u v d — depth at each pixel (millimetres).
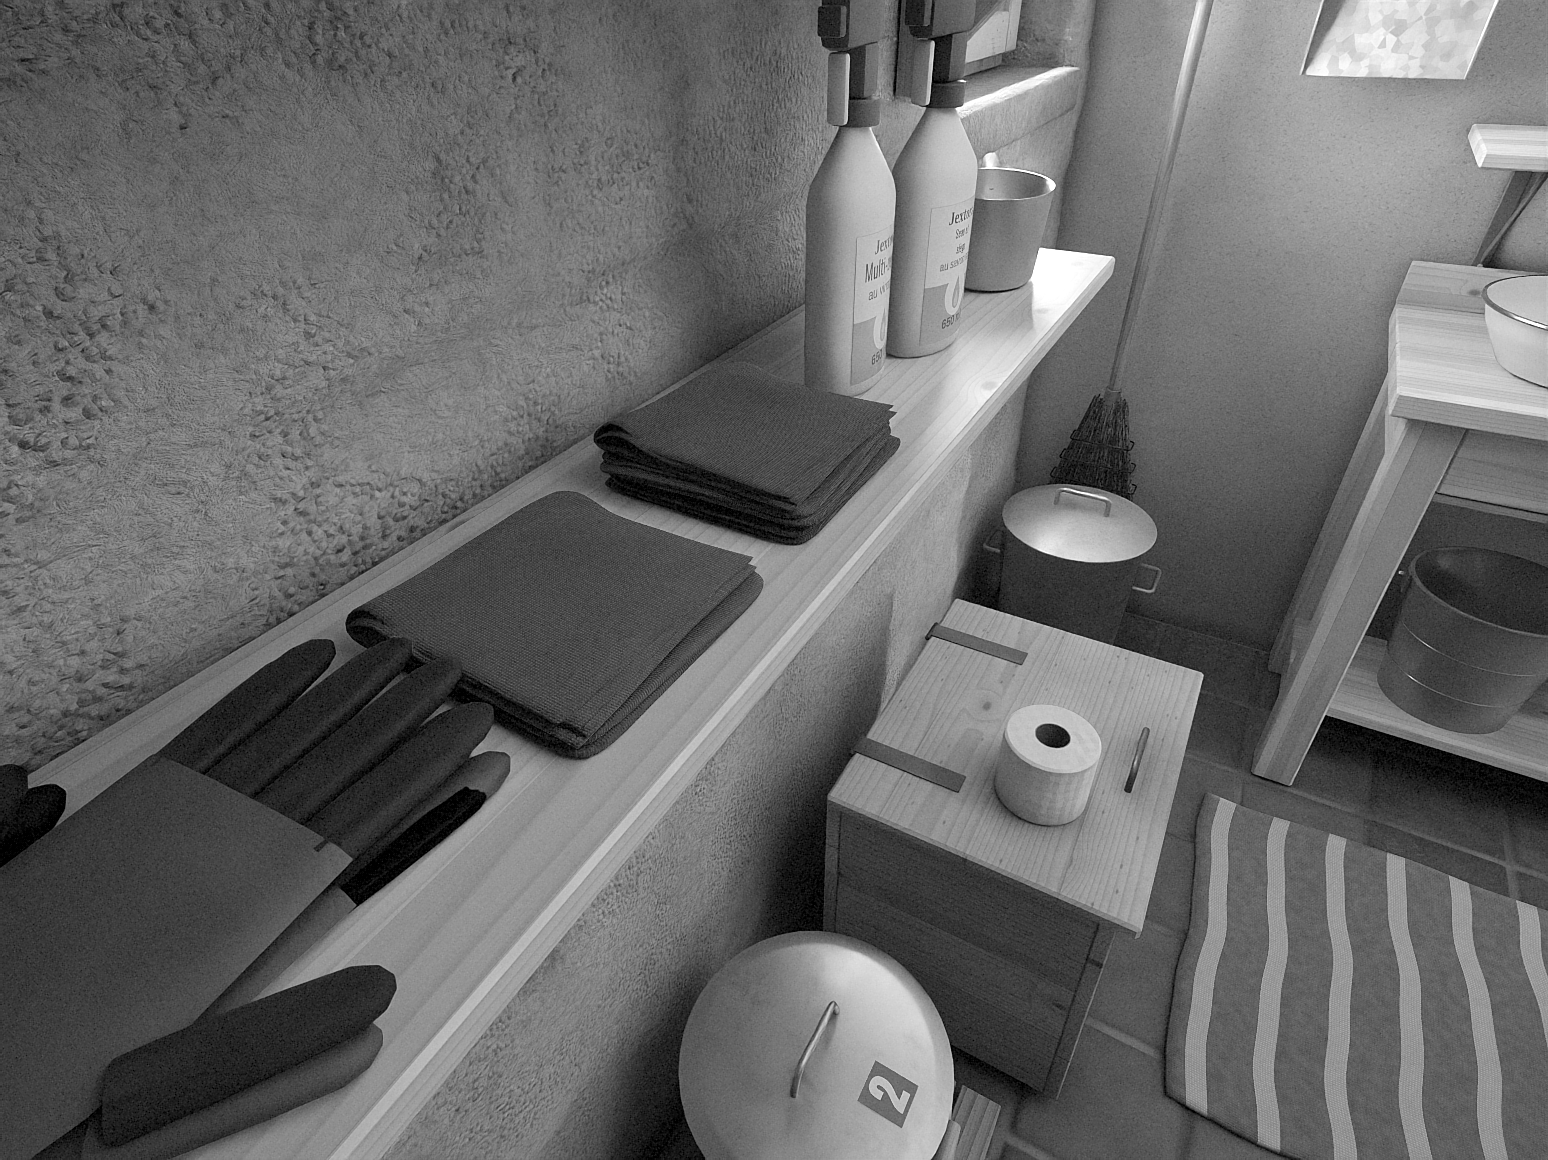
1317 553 1792
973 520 1862
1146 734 1136
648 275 674
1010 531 1754
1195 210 1675
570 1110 958
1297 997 1359
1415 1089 1254
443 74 461
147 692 416
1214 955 1409
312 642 399
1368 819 1648
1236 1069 1270
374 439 493
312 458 462
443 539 525
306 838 313
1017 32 1538
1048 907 1014
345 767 341
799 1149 882
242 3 373
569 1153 979
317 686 375
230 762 342
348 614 425
